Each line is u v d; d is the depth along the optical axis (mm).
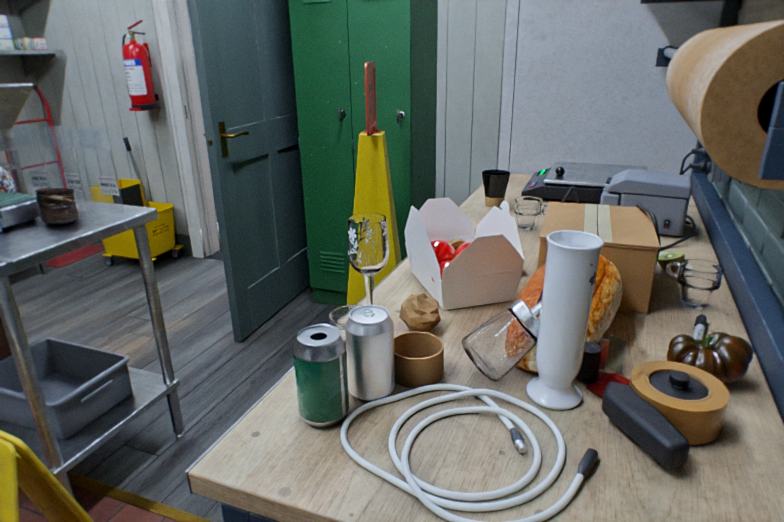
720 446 669
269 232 2884
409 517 577
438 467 644
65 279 3539
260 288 2841
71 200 1630
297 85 2703
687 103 506
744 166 420
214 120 2349
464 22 2697
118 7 3405
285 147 2917
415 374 784
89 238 1560
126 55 3299
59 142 4000
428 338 844
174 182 3733
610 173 1737
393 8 2405
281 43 2790
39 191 1583
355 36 2511
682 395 682
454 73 2800
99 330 2889
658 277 1147
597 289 853
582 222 1076
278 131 2835
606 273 881
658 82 1822
